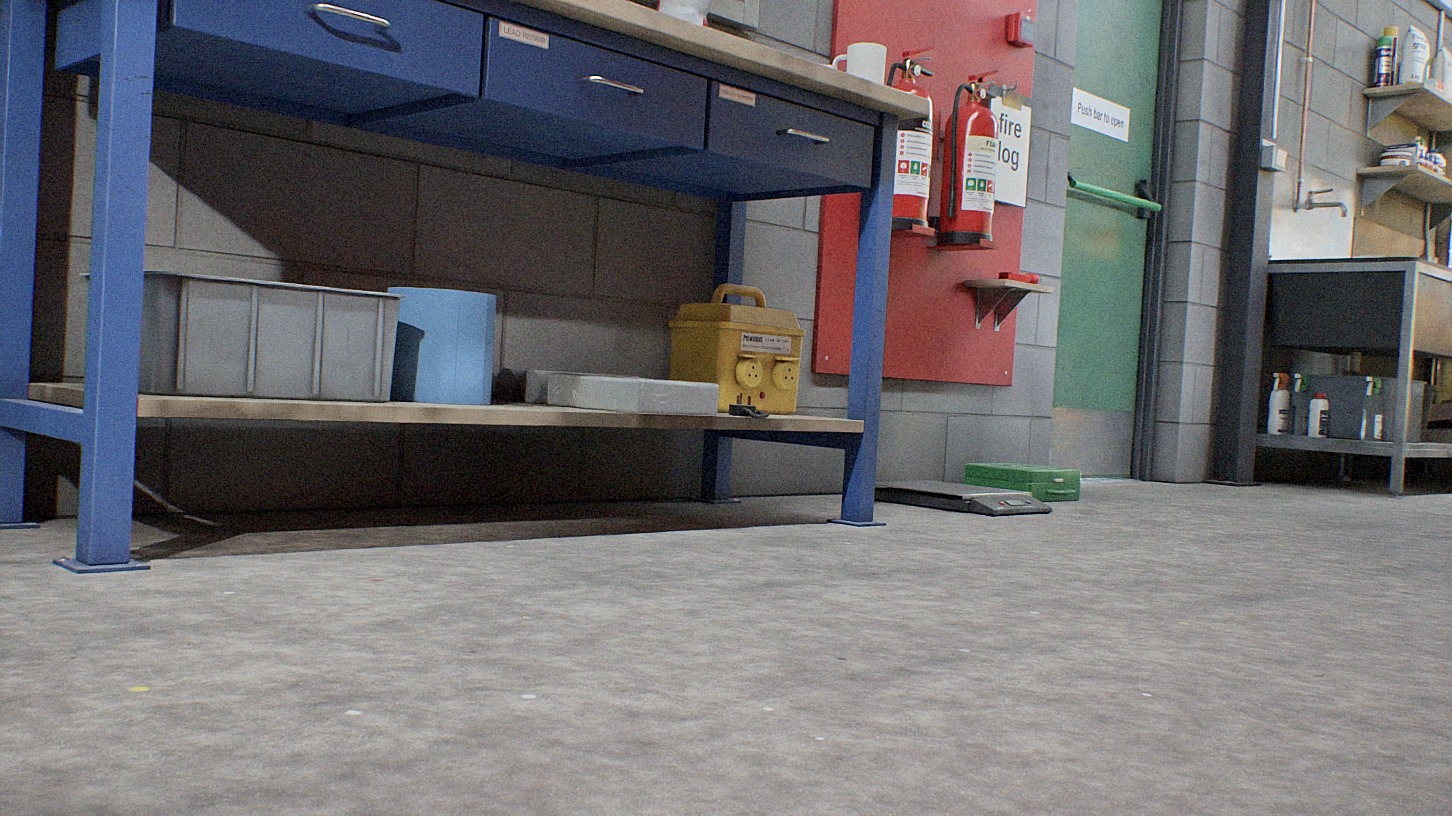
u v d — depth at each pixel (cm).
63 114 205.4
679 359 269.7
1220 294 499.9
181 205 219.2
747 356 262.1
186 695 107.7
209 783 86.3
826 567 206.1
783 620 157.9
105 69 163.7
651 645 138.7
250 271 228.3
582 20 213.2
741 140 241.3
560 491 279.7
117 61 162.1
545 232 272.8
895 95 263.3
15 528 194.8
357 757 93.8
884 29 344.7
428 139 242.3
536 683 119.0
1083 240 455.6
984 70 378.0
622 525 246.1
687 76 230.8
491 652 130.7
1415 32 578.3
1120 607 183.6
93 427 163.4
